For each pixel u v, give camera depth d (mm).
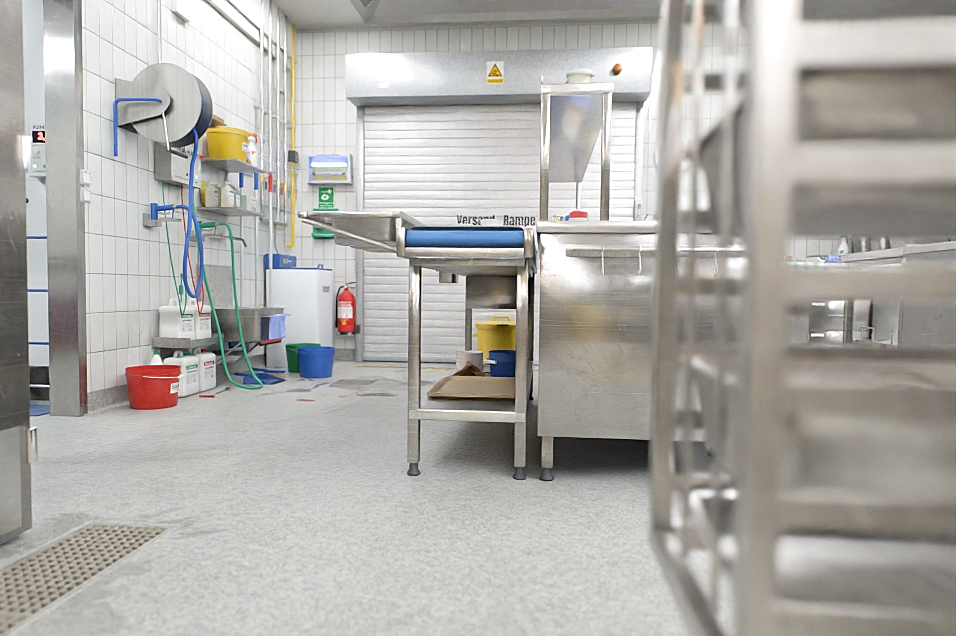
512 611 1350
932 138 462
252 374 4376
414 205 5886
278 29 5525
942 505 448
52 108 3253
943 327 2910
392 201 5905
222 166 4580
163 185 3942
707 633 558
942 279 442
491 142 5794
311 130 6002
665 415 792
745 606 443
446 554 1637
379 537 1745
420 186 5873
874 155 443
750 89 440
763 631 442
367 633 1257
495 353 3063
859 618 457
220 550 1646
